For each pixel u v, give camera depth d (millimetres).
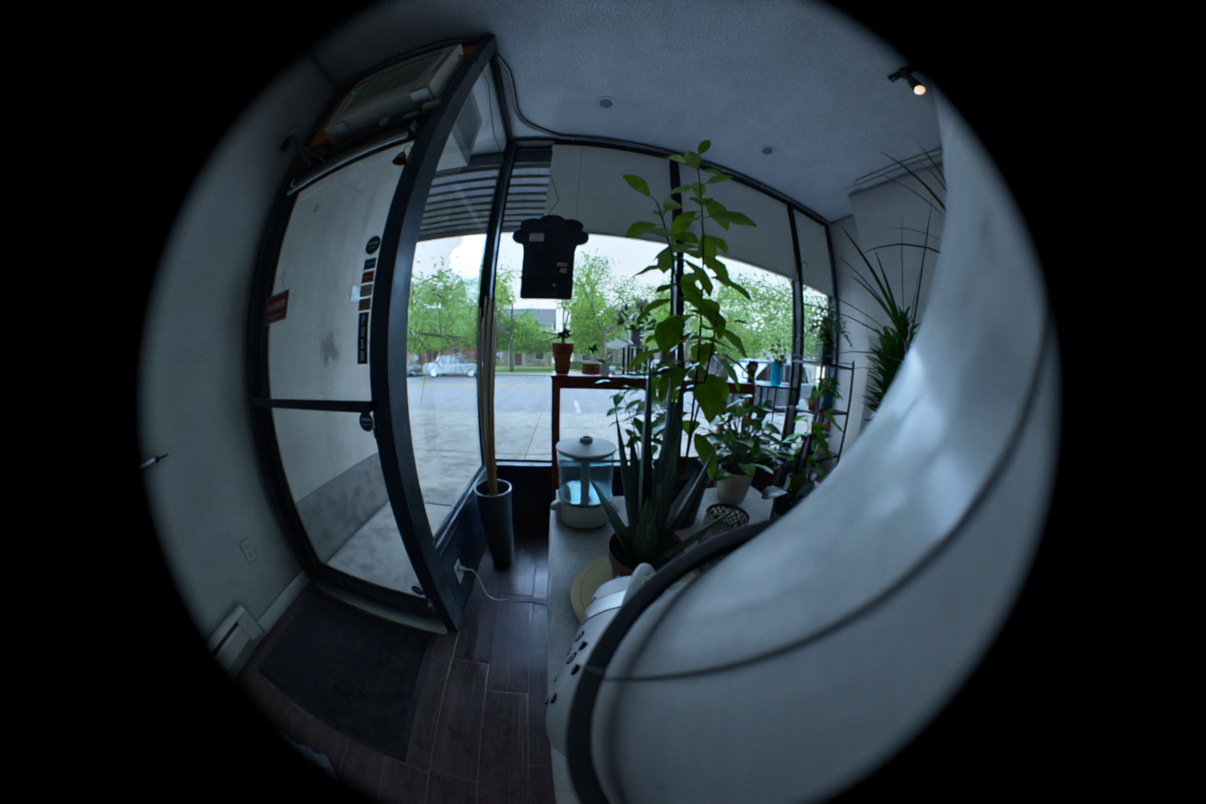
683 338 618
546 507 1766
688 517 642
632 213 1517
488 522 1199
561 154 1357
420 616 783
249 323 399
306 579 596
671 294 1698
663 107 931
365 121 323
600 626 106
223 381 285
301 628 329
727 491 752
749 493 832
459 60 315
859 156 645
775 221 1651
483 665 636
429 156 490
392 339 590
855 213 1133
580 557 542
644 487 373
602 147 1390
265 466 514
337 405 558
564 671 78
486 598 1022
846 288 1699
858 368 1689
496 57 447
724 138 1108
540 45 427
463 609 897
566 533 631
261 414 511
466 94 467
